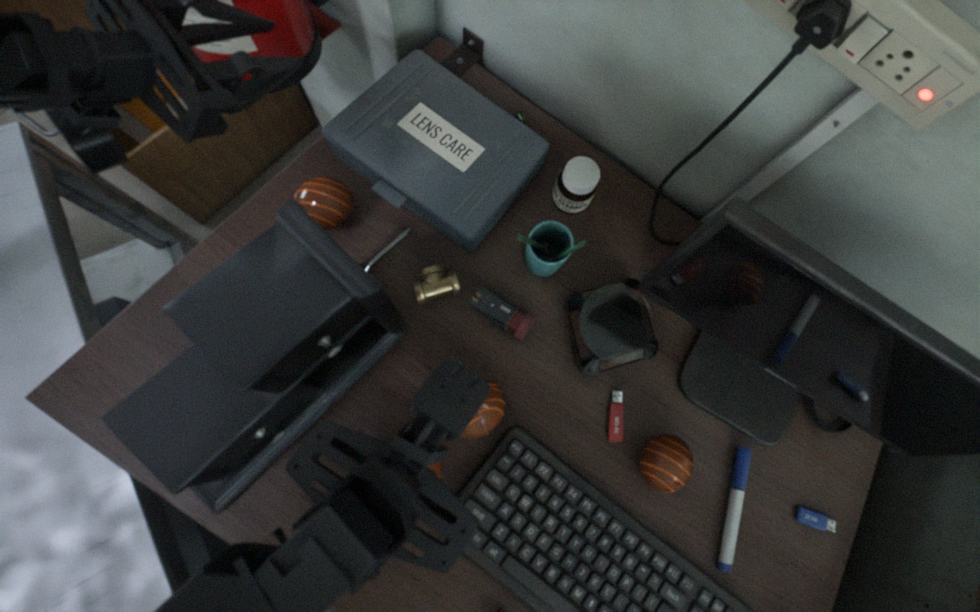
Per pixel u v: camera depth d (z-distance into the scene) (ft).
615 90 2.281
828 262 1.485
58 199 2.265
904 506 2.629
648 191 2.619
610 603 1.819
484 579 1.768
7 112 3.761
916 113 1.445
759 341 1.906
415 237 2.166
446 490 1.367
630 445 2.112
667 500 2.070
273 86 1.505
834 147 1.887
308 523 0.973
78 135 1.238
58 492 1.792
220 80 1.297
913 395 1.710
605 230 2.461
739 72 1.850
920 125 1.467
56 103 1.130
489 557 1.751
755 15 1.641
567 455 2.021
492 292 2.181
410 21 2.377
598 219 2.472
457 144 2.166
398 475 1.178
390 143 2.074
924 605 2.191
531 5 2.140
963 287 2.095
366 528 1.030
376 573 1.011
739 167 2.247
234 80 1.331
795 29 1.344
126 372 1.666
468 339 2.075
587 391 2.145
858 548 2.707
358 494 1.138
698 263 1.686
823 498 2.275
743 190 2.288
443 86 2.250
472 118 2.236
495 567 1.760
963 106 1.508
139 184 3.883
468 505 1.790
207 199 3.797
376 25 2.339
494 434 1.968
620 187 2.577
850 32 1.373
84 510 1.797
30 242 2.054
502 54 2.516
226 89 1.289
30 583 1.676
